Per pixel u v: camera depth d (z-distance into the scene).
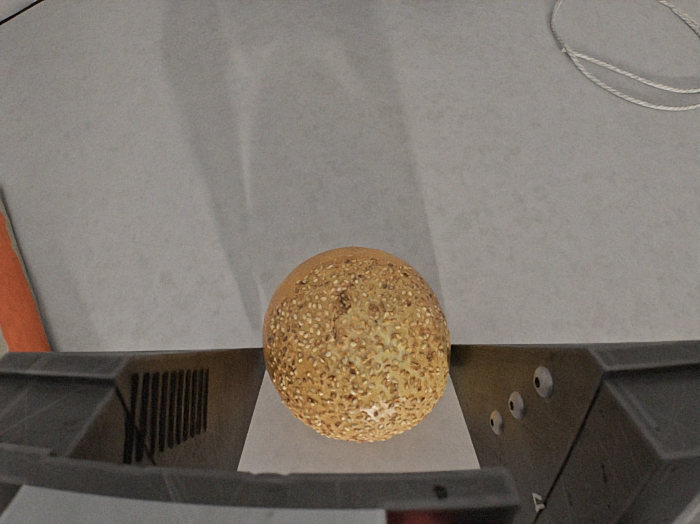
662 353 0.052
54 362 0.055
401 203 0.177
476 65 0.207
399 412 0.117
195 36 0.234
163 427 0.066
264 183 0.186
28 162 0.206
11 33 0.263
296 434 0.142
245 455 0.141
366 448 0.139
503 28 0.218
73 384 0.054
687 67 0.200
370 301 0.124
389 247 0.169
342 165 0.187
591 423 0.053
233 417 0.106
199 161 0.194
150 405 0.062
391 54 0.214
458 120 0.193
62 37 0.251
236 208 0.182
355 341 0.118
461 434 0.138
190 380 0.078
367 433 0.121
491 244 0.166
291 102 0.205
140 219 0.184
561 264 0.160
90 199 0.191
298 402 0.123
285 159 0.191
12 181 0.201
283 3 0.240
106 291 0.170
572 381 0.058
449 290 0.160
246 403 0.119
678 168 0.174
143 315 0.165
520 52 0.209
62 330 0.165
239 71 0.218
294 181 0.185
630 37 0.211
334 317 0.123
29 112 0.222
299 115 0.201
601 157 0.179
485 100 0.197
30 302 0.162
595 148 0.181
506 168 0.180
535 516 0.069
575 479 0.057
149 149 0.200
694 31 0.213
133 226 0.183
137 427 0.058
